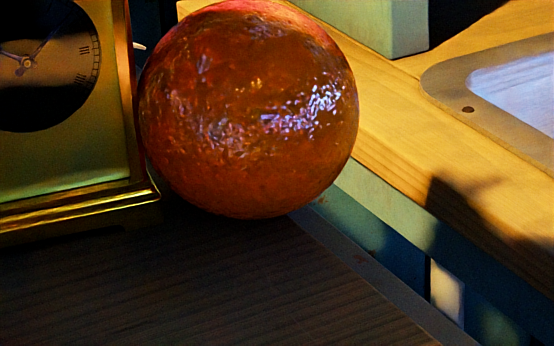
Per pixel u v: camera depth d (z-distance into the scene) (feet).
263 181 1.433
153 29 3.703
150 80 1.465
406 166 2.405
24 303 1.411
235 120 1.405
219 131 1.409
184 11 3.164
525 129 2.431
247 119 1.404
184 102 1.420
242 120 1.404
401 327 1.332
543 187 2.259
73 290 1.430
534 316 2.239
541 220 2.159
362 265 1.547
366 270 1.536
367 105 2.598
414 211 2.524
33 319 1.382
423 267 4.542
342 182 2.765
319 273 1.434
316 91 1.430
